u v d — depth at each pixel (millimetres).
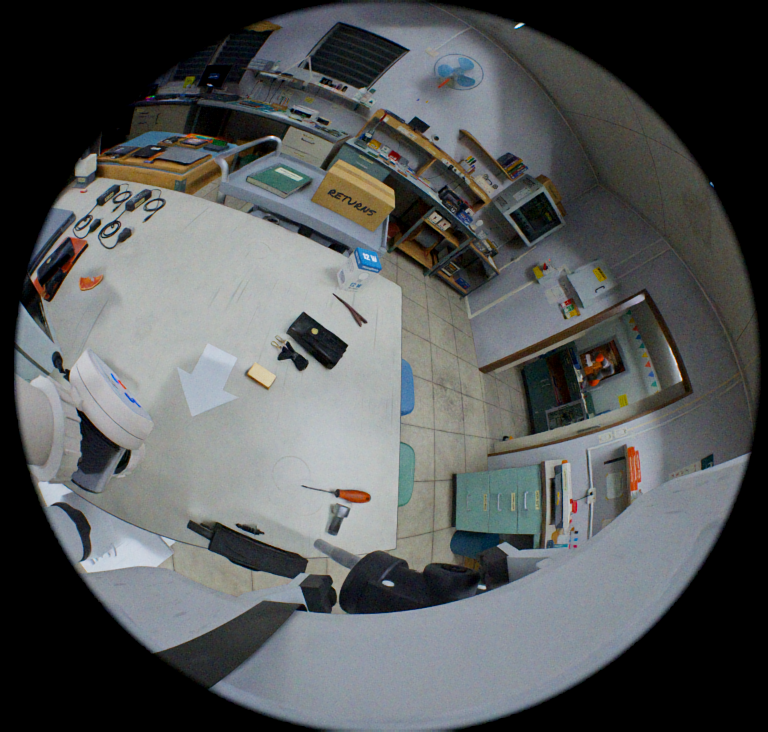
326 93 944
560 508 952
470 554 1186
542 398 2946
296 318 482
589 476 1148
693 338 563
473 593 60
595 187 1350
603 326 3637
